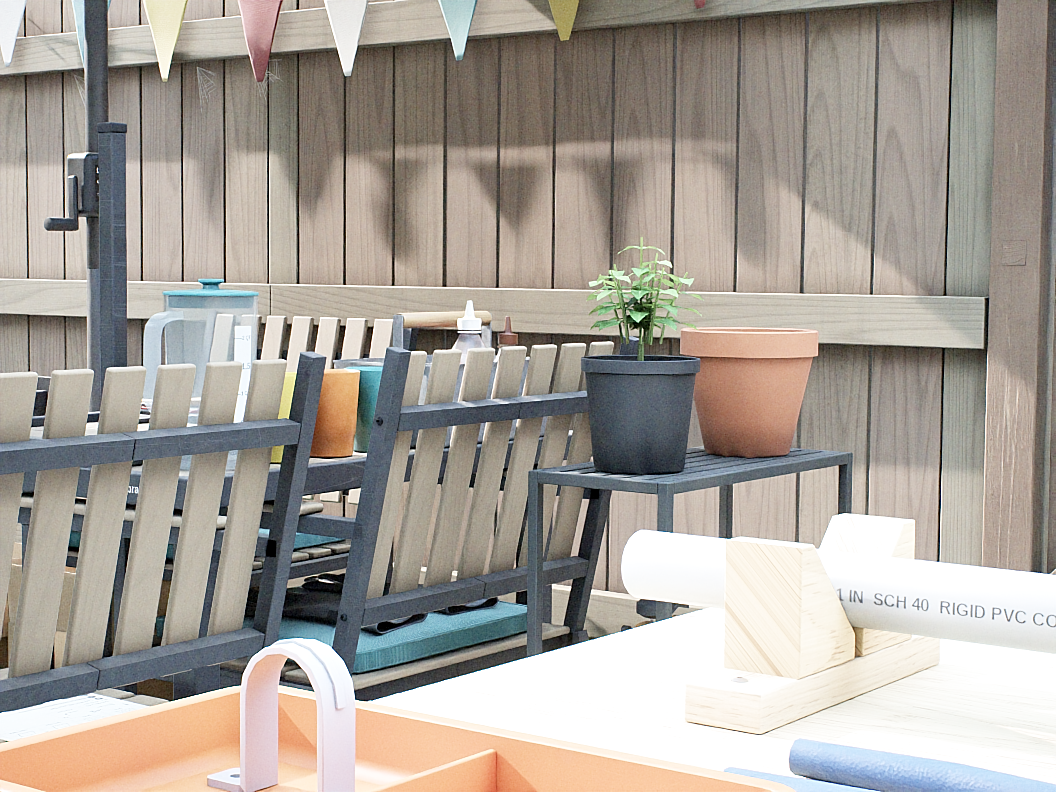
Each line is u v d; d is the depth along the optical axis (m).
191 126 4.370
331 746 0.652
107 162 2.523
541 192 3.782
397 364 2.386
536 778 0.651
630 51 3.637
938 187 3.271
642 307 2.481
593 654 0.938
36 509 1.990
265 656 0.663
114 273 2.532
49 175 4.680
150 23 4.330
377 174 4.038
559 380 2.738
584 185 3.718
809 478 3.453
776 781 0.657
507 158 3.829
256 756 0.676
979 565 3.263
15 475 1.951
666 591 0.893
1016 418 3.168
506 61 3.818
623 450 2.450
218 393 2.156
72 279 4.649
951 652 0.951
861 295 3.328
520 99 3.802
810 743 0.708
